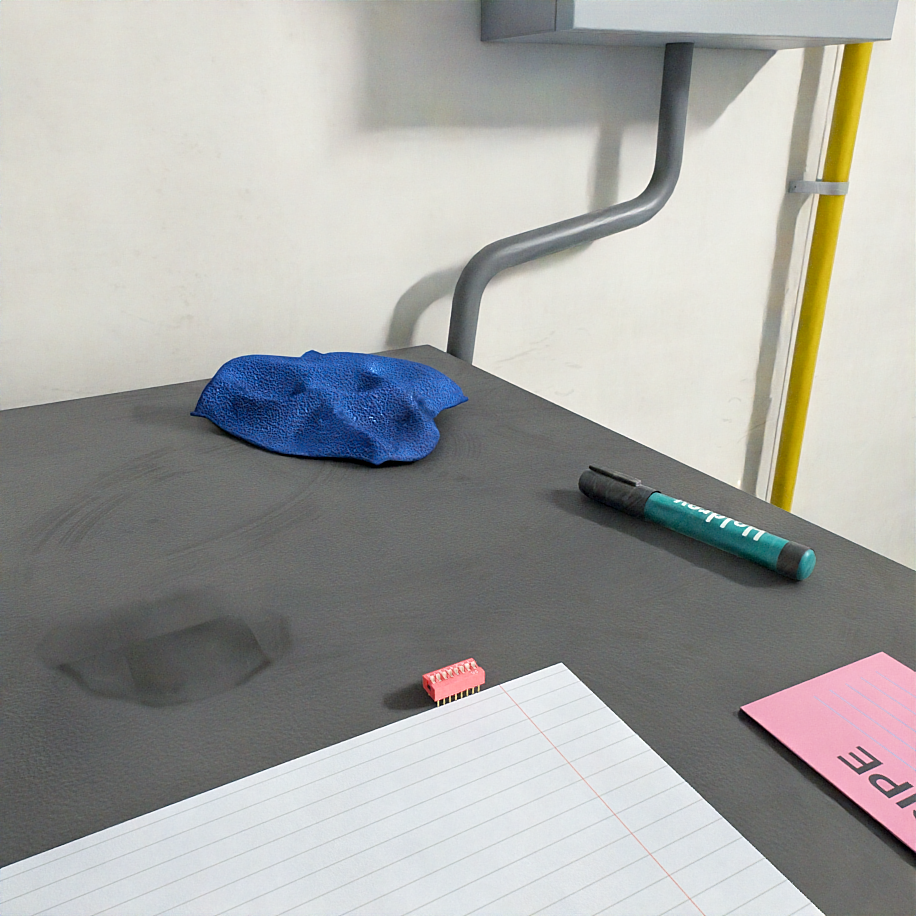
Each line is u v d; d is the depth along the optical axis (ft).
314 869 0.807
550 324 2.993
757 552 1.305
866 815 0.867
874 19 2.674
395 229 2.559
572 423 1.944
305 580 1.301
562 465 1.714
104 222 2.142
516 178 2.718
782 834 0.844
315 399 1.831
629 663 1.101
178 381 2.374
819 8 2.540
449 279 2.716
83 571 1.333
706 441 3.658
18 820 0.870
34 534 1.452
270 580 1.302
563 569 1.326
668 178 2.785
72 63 1.996
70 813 0.877
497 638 1.154
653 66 2.847
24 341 2.140
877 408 4.255
